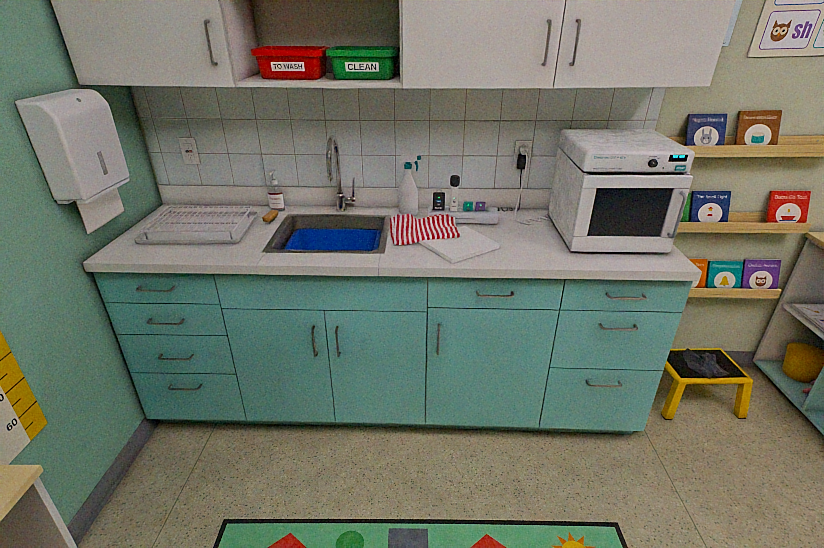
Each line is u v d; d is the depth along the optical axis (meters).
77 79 1.731
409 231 1.925
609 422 2.062
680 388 2.204
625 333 1.835
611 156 1.619
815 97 1.953
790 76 1.919
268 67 1.736
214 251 1.813
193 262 1.735
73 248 1.715
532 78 1.649
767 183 2.126
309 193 2.201
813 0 1.790
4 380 1.446
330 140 1.900
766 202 2.168
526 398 2.014
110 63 1.678
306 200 2.218
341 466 2.041
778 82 1.930
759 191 2.145
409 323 1.850
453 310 1.813
